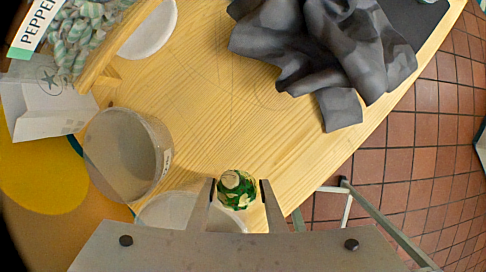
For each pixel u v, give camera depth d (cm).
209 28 34.3
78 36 19.9
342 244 8.9
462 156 123.9
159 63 34.9
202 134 35.6
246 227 36.5
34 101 20.4
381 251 8.1
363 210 127.8
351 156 125.6
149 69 35.0
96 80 28.5
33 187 22.0
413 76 34.1
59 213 23.9
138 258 7.2
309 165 35.5
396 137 124.2
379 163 125.5
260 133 35.4
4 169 17.8
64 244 21.0
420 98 122.1
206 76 34.9
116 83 34.0
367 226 10.0
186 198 36.4
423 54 33.7
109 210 34.4
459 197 126.1
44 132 26.1
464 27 116.5
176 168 36.0
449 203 126.7
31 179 22.4
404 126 123.6
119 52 34.0
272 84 34.8
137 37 33.9
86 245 7.0
